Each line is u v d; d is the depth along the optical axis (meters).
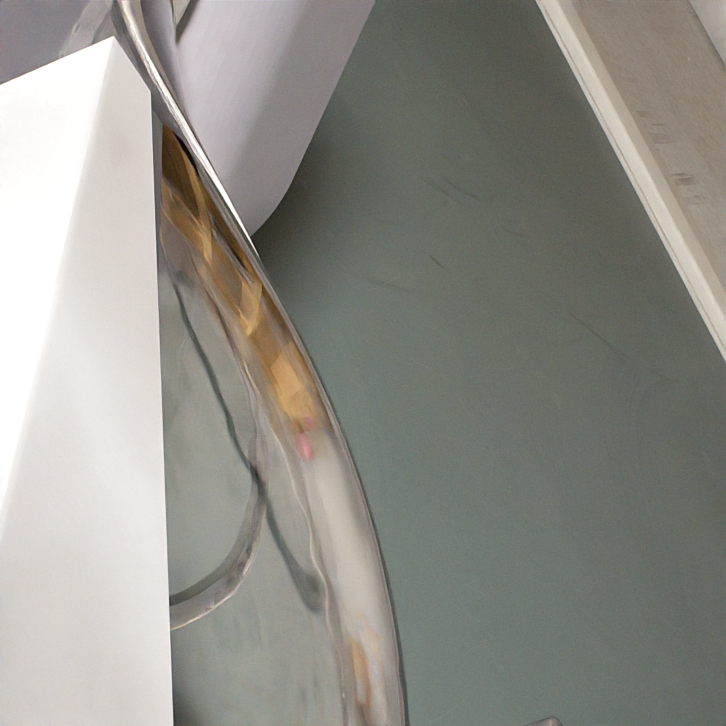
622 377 1.354
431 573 0.962
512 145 1.422
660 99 1.863
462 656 0.943
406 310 1.106
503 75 1.494
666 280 1.568
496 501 1.071
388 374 1.041
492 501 1.066
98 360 0.078
